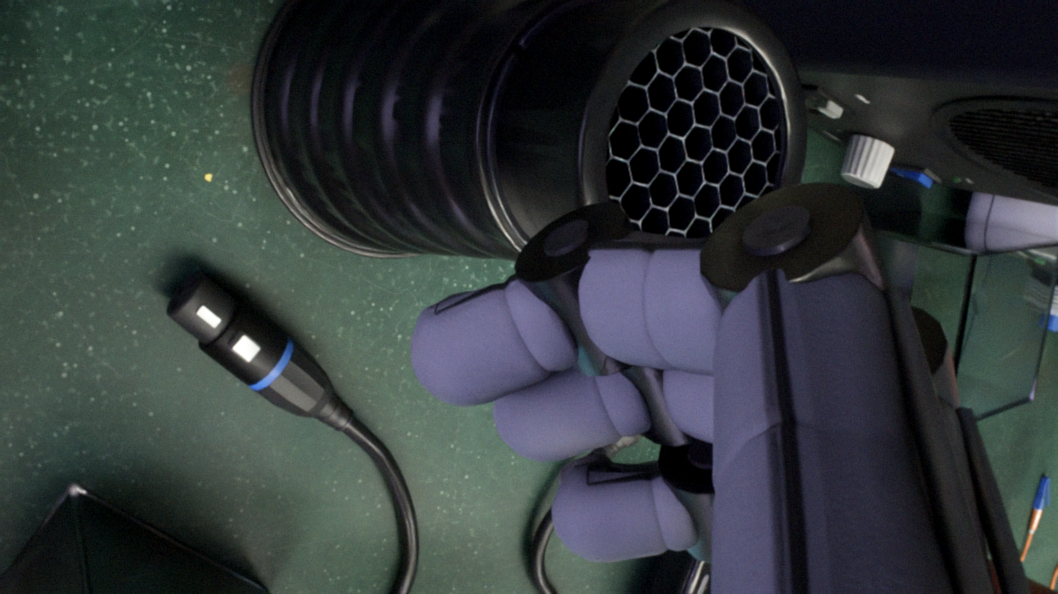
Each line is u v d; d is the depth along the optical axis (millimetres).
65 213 219
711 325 63
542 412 89
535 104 147
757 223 62
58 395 229
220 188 240
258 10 233
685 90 152
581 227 78
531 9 167
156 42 221
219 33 229
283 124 230
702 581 348
